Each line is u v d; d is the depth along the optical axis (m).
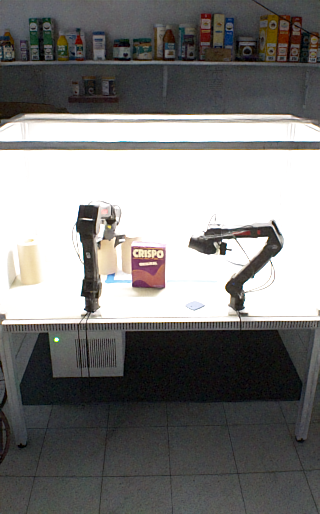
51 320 1.941
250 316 1.978
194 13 3.278
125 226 2.675
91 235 1.845
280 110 3.565
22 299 2.096
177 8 3.261
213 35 3.152
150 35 3.327
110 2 3.230
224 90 3.493
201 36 3.153
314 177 2.182
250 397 2.243
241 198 2.633
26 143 1.662
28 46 3.248
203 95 3.502
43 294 2.140
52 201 2.602
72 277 2.301
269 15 3.036
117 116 2.411
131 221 2.664
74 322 1.927
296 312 2.009
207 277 2.309
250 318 1.966
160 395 2.250
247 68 3.437
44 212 2.626
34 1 3.205
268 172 2.579
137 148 1.682
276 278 2.307
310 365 2.100
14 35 3.290
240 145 1.697
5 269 2.137
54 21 3.265
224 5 3.263
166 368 2.440
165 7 3.256
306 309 2.033
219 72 3.441
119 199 2.611
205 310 2.016
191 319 1.954
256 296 2.136
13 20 3.249
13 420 2.169
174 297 2.120
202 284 2.241
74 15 3.255
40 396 2.238
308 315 1.987
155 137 2.483
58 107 3.412
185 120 2.104
